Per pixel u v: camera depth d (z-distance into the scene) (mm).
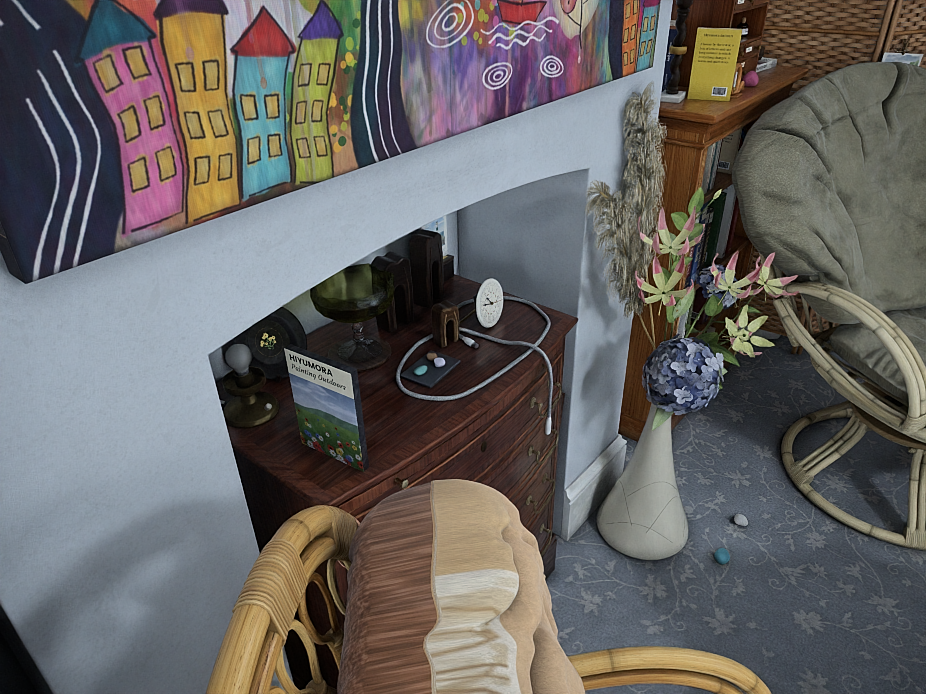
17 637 803
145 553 871
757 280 1592
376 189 976
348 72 823
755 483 2196
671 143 1856
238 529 985
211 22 674
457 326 1397
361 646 592
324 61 791
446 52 940
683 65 1984
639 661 971
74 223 636
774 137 1821
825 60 2306
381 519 688
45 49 573
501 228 1660
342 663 603
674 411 1570
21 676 1130
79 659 846
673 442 2372
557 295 1636
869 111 1946
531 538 696
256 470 1176
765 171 1833
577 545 1995
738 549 1972
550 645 600
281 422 1204
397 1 845
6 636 987
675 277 1441
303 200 882
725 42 1779
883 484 2182
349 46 811
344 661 600
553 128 1277
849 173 1953
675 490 1916
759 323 1533
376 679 568
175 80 665
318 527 678
